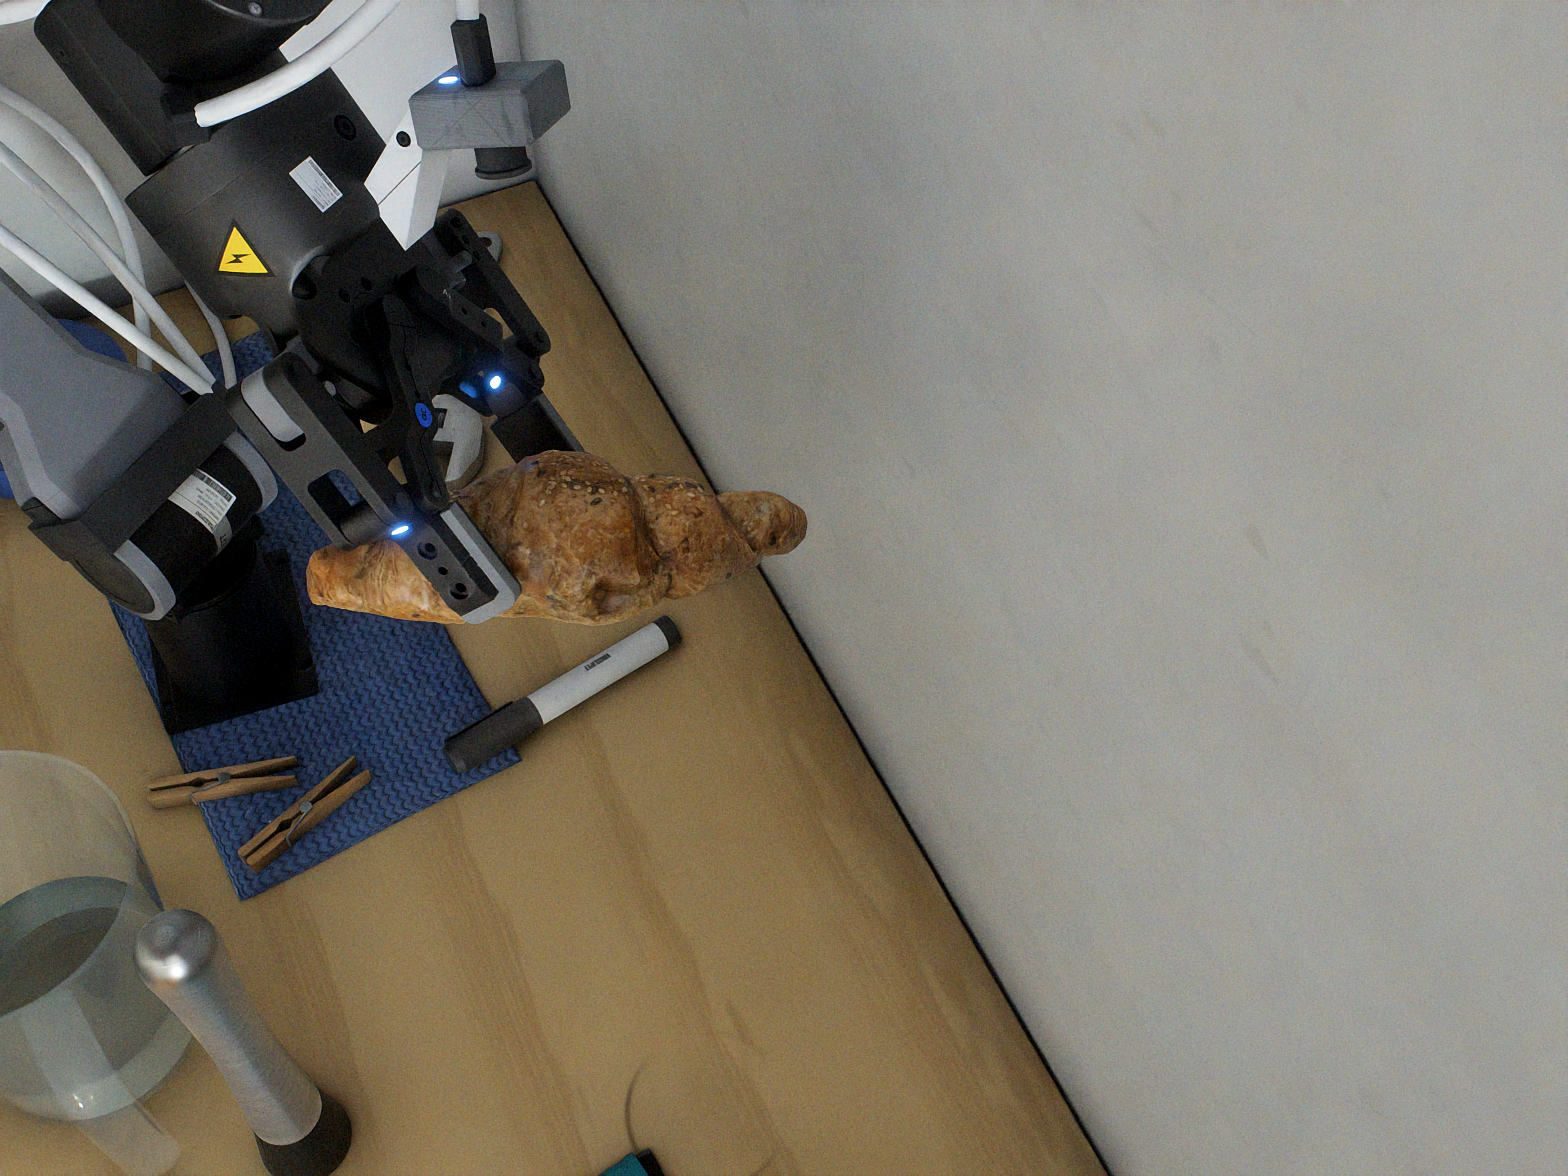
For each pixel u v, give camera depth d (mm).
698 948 823
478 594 541
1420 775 435
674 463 989
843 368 717
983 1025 804
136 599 791
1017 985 798
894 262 628
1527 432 355
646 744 885
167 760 876
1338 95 371
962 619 694
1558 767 384
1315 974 524
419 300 558
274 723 887
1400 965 477
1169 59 424
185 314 1047
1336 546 433
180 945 583
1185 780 559
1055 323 529
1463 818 424
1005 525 620
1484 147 337
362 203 518
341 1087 783
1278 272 414
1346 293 393
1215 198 427
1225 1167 645
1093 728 612
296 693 891
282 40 480
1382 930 479
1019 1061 795
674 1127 775
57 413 764
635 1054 794
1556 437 348
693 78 762
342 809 859
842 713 907
